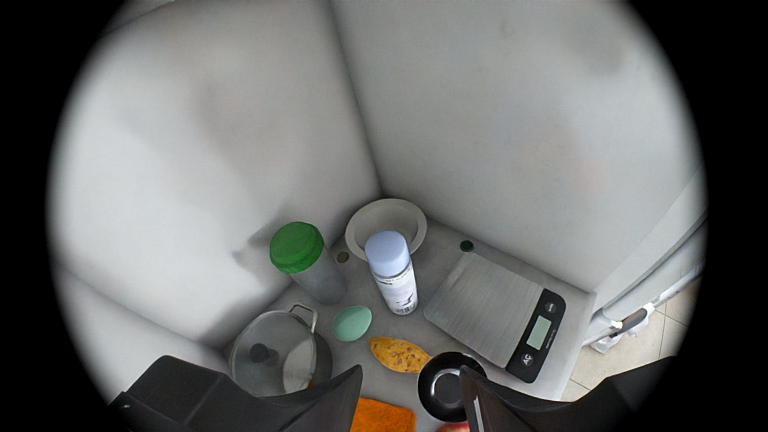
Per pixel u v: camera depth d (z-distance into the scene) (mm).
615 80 163
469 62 264
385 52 334
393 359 330
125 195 226
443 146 394
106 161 196
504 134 300
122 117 195
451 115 340
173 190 275
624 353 778
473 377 94
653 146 167
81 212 186
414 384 335
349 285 491
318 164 454
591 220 278
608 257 286
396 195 607
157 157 244
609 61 156
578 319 331
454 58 273
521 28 195
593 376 773
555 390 277
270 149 367
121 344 200
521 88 242
